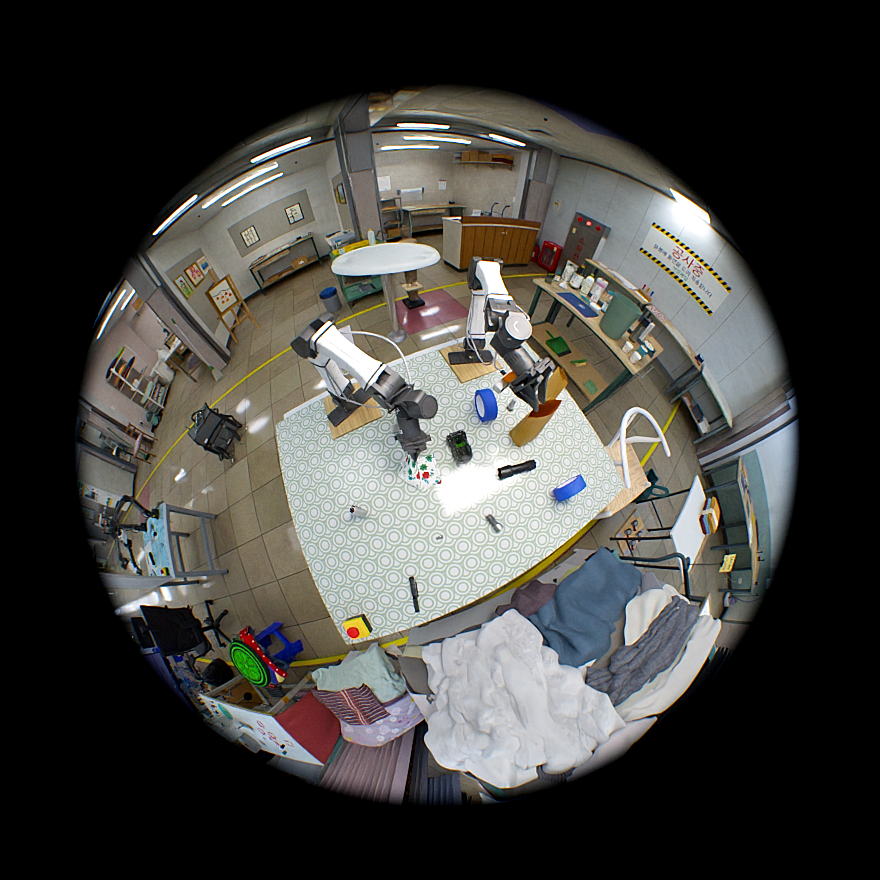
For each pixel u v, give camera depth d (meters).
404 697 0.726
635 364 1.069
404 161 1.791
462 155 1.592
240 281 2.564
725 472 1.118
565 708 0.239
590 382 1.667
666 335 1.768
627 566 0.701
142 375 1.326
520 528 0.642
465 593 0.569
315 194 1.839
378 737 0.417
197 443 1.270
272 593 1.215
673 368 1.905
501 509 0.666
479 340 0.737
